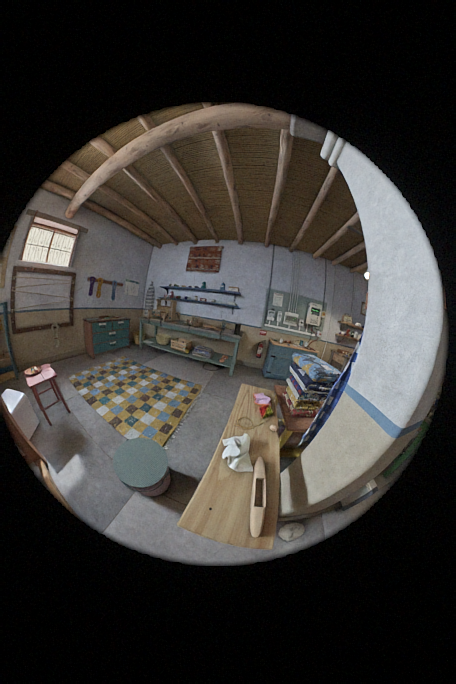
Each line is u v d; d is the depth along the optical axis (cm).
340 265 185.5
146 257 281.3
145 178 71.1
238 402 75.7
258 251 232.6
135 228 182.7
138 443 47.6
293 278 224.1
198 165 63.7
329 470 18.2
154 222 173.3
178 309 296.4
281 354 214.2
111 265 190.7
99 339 173.2
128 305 270.8
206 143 34.5
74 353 144.7
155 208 138.3
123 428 75.0
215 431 100.7
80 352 158.2
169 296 276.0
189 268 271.2
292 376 84.4
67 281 109.5
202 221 183.9
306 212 103.9
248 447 39.2
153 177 72.9
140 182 70.0
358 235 86.2
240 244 237.9
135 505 21.0
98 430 60.6
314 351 196.0
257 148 35.3
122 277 229.8
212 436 94.3
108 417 78.2
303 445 63.0
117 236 174.2
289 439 67.3
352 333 188.3
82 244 110.8
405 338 9.8
